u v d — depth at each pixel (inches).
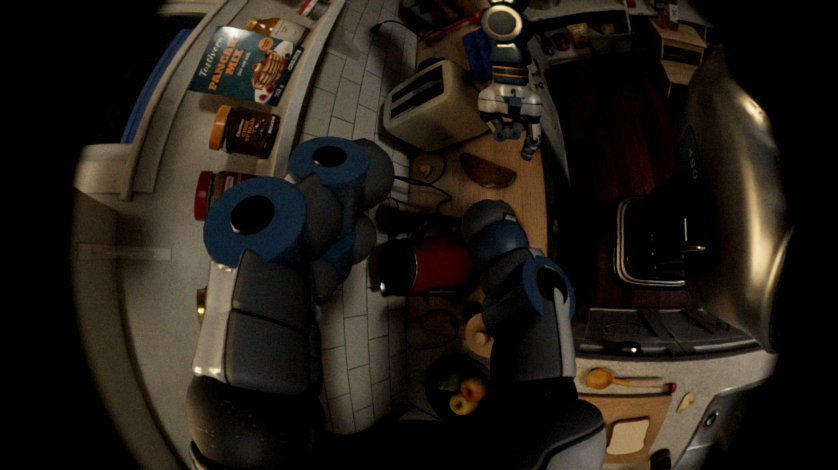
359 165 2.14
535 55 43.64
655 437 8.90
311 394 2.01
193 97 9.49
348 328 23.66
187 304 11.24
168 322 9.44
